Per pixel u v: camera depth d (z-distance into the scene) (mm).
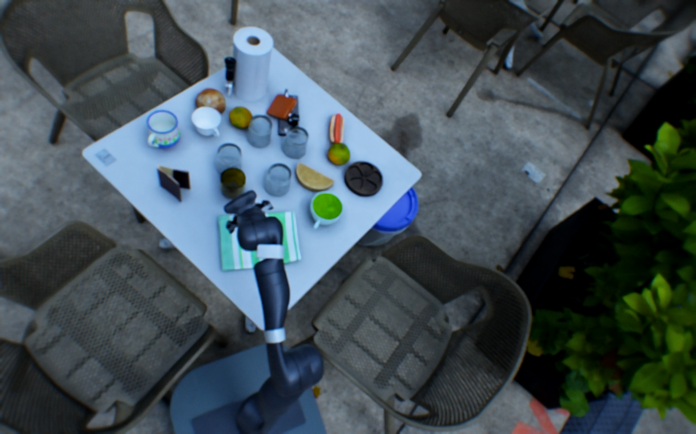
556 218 2793
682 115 2936
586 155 3107
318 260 1512
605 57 2883
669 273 1364
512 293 1616
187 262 2157
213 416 1618
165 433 1827
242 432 1542
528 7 3757
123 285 1624
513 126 3073
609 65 2923
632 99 3506
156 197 1483
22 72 1617
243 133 1672
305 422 1676
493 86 3210
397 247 1844
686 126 1936
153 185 1500
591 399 1961
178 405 1618
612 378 1400
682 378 1146
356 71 2973
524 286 2296
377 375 1736
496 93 3184
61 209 2136
